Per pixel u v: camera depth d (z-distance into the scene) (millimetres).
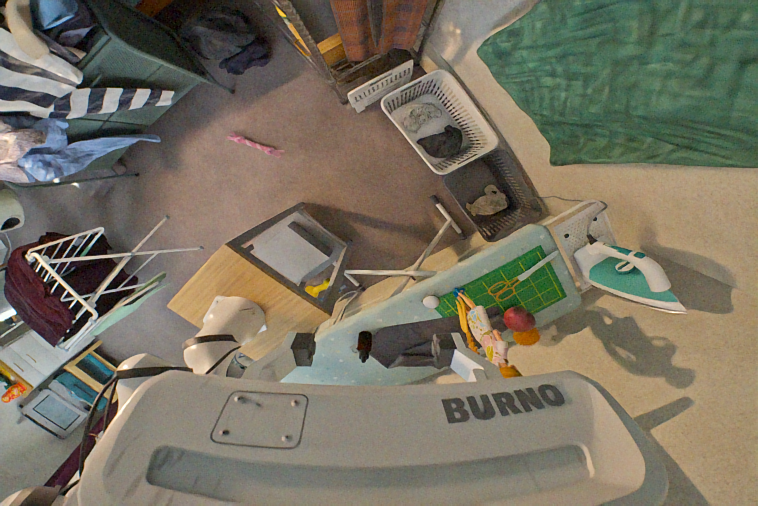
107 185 1167
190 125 1144
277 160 1252
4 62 260
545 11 320
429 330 631
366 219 1397
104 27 414
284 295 689
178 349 1725
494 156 1166
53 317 626
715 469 179
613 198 683
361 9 414
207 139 1181
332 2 369
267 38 1009
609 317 578
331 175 1298
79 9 322
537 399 86
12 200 1116
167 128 1137
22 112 435
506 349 358
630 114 348
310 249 1180
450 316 616
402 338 637
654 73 261
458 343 136
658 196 510
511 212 1341
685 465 216
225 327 571
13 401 952
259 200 1324
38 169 566
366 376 693
